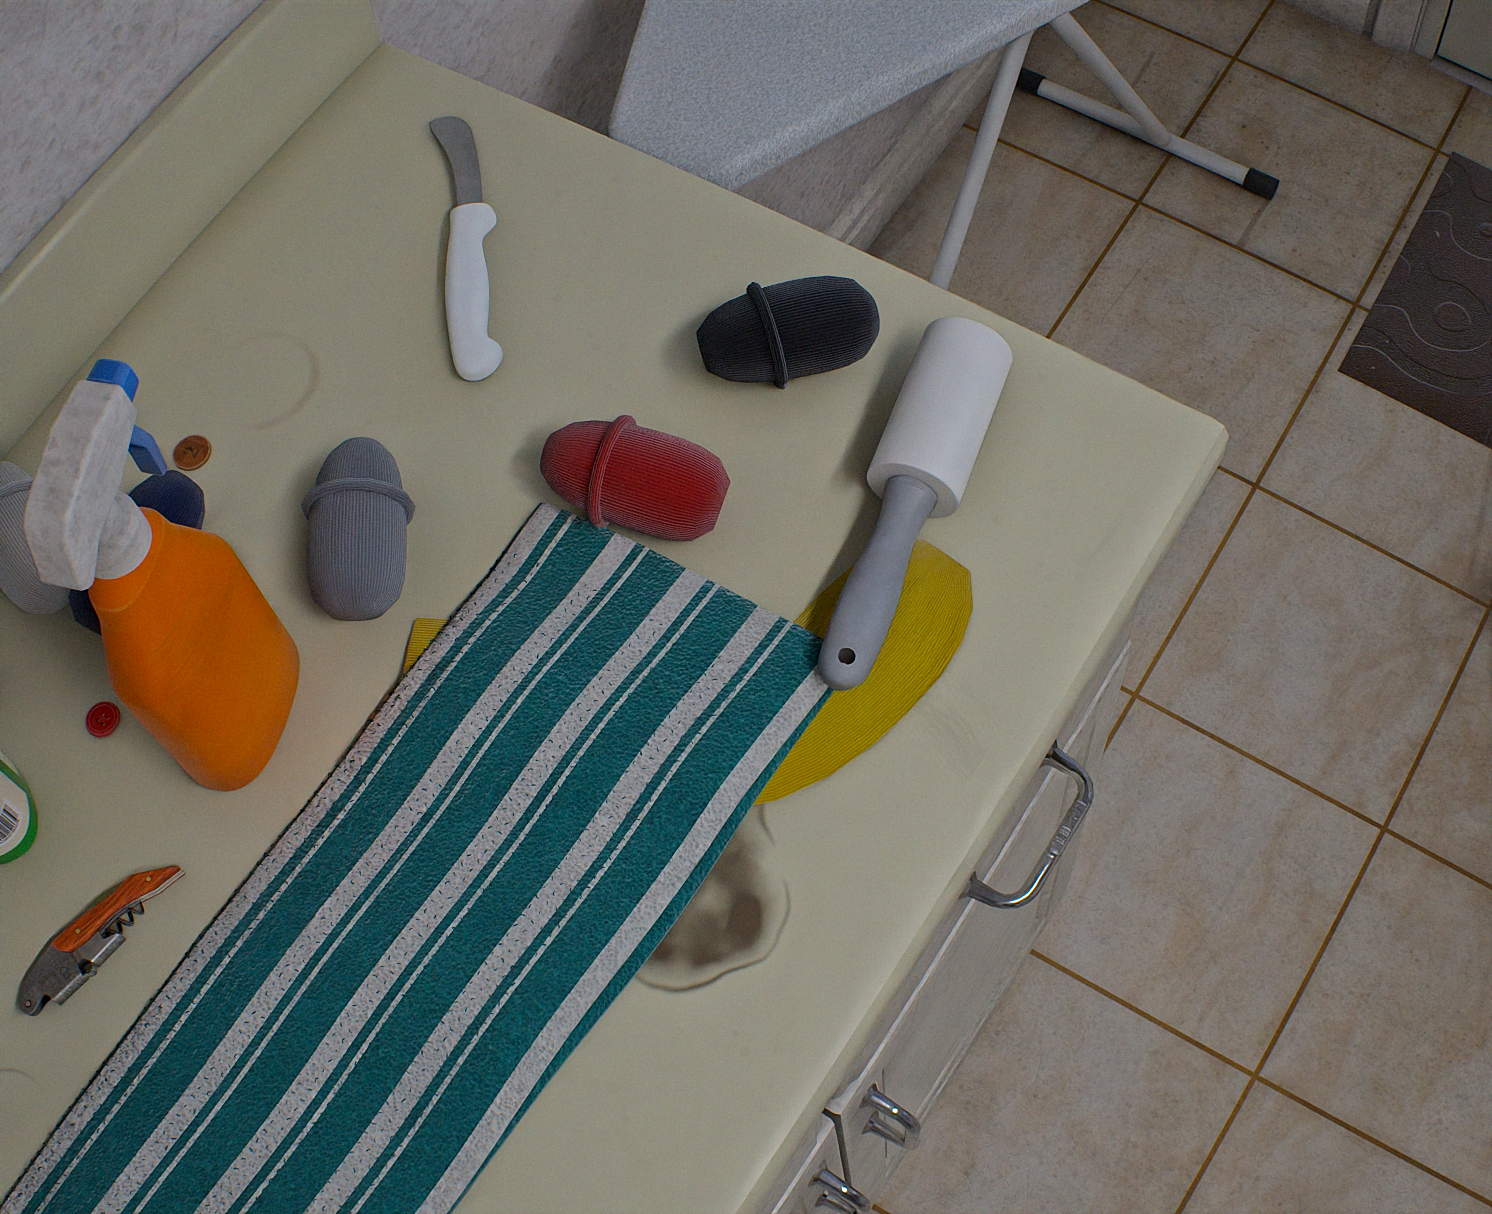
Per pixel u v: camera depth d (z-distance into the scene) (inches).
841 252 42.03
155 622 31.63
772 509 38.97
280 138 44.51
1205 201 87.14
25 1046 34.32
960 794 35.73
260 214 43.86
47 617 38.91
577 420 40.33
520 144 44.26
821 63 46.71
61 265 39.55
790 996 34.09
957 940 44.33
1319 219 86.30
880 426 39.76
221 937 34.92
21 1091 33.88
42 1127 33.52
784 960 34.42
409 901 35.02
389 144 44.61
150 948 35.20
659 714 36.27
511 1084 33.15
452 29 49.92
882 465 37.31
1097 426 39.44
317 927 34.84
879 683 36.68
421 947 34.57
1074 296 84.87
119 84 39.24
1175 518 38.47
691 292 41.76
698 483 37.34
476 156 43.70
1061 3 47.86
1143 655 76.18
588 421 38.23
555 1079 33.59
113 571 30.30
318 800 36.22
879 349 40.70
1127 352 83.24
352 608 37.05
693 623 37.17
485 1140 32.68
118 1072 33.70
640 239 42.59
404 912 34.92
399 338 41.72
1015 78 70.03
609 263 42.31
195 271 43.17
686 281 41.92
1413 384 81.32
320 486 37.42
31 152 37.77
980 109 90.64
